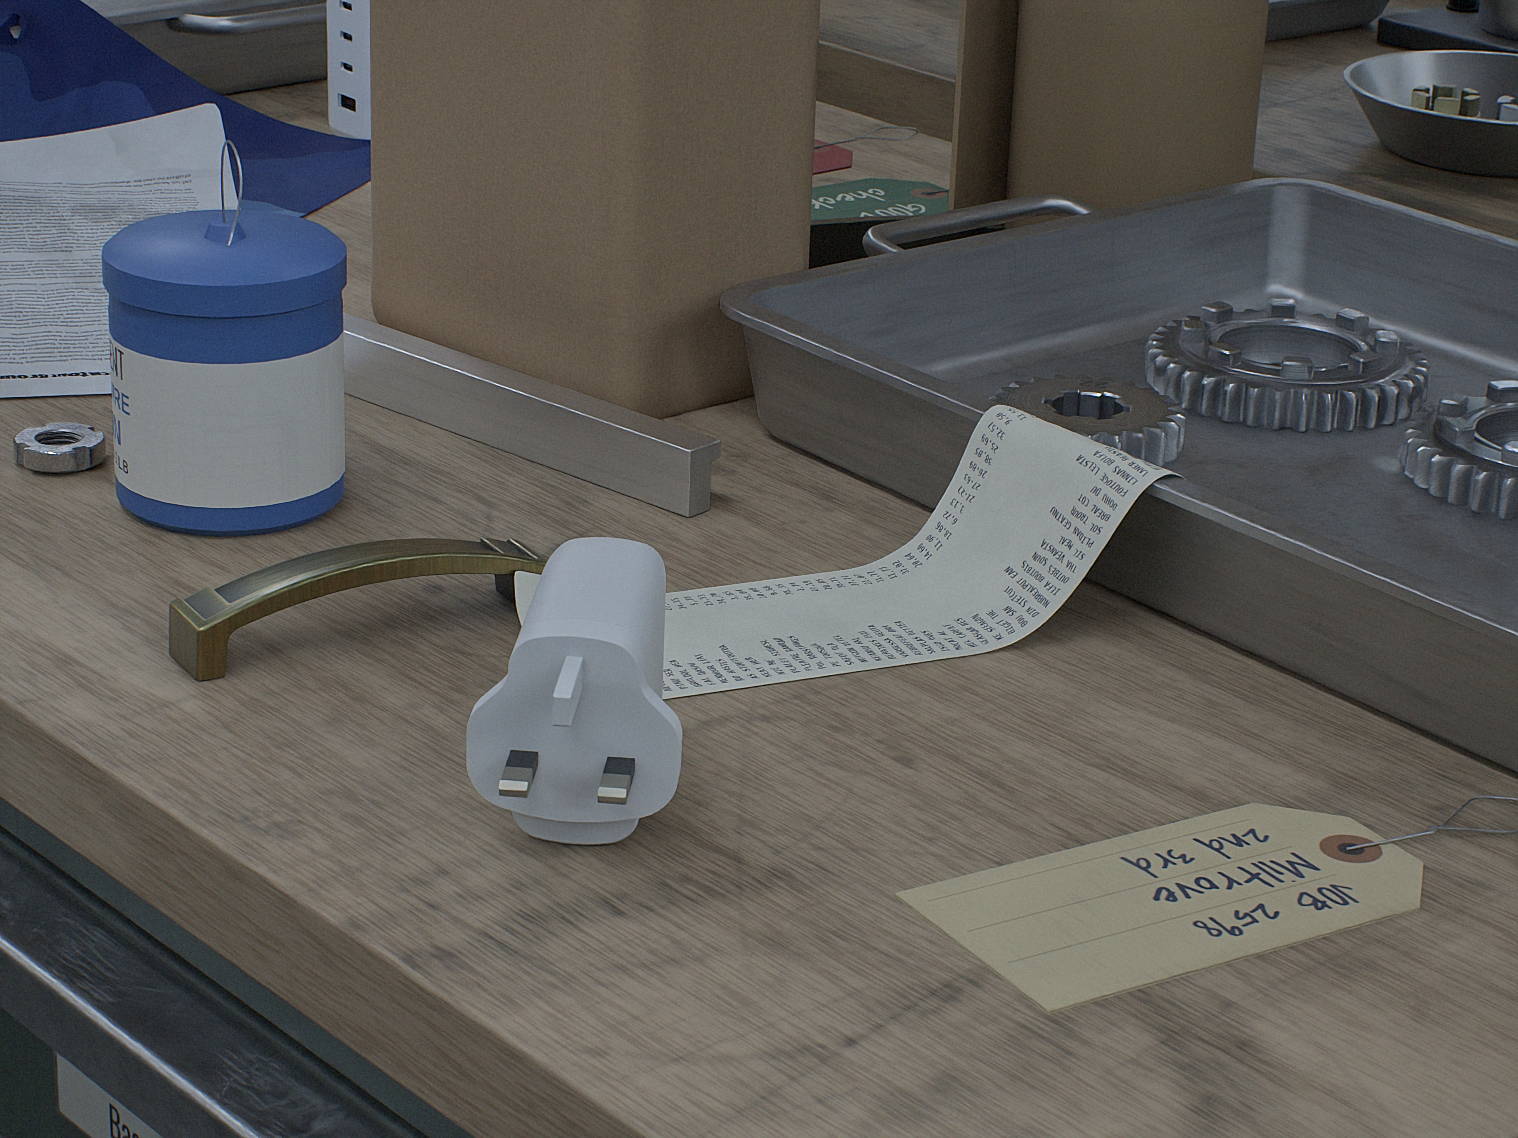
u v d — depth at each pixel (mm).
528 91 1024
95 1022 796
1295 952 728
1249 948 727
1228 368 1050
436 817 774
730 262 1039
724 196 1029
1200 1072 678
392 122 1084
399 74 1076
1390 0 1645
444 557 866
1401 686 834
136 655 855
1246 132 1174
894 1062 677
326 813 774
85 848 810
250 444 922
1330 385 1043
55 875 856
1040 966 716
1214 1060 683
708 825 775
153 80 1329
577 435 983
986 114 1201
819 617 894
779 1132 651
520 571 879
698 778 799
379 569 857
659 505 967
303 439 931
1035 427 909
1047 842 774
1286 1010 704
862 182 1310
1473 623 798
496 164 1046
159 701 829
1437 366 1107
